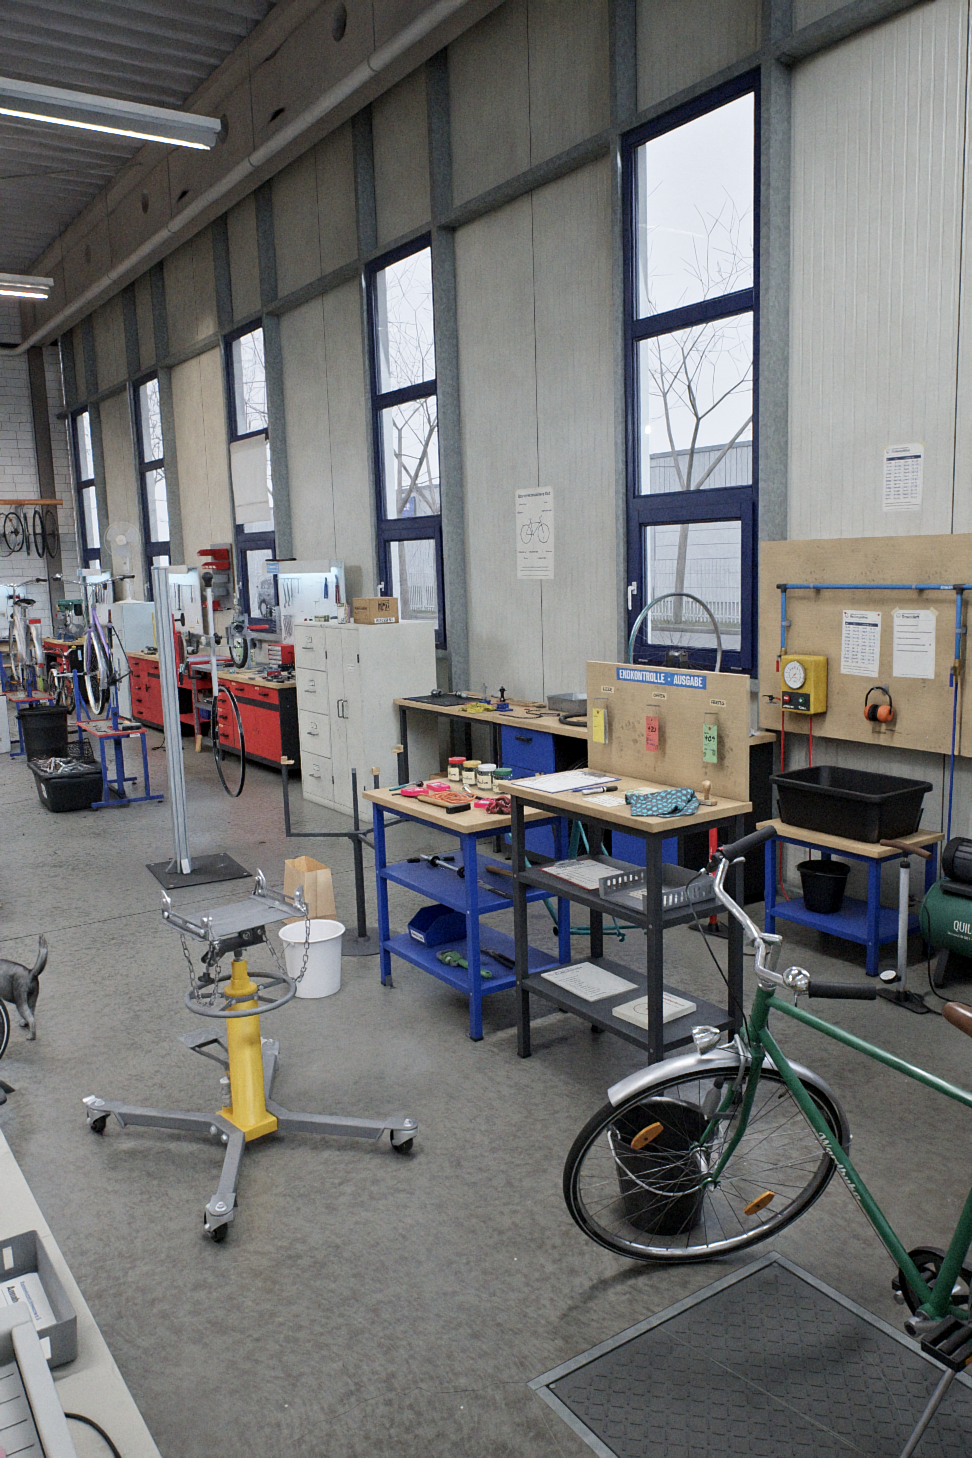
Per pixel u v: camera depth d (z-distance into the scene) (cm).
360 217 850.0
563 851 432.5
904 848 431.1
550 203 682.7
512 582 761.9
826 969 479.3
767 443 546.0
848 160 505.8
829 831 484.6
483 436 770.6
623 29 602.1
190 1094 384.8
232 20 873.7
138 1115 352.3
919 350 487.3
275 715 922.7
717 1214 305.1
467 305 768.5
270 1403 241.6
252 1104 342.9
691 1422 232.7
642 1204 295.7
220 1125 342.9
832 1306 266.8
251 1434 233.1
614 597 675.5
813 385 536.2
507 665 778.4
